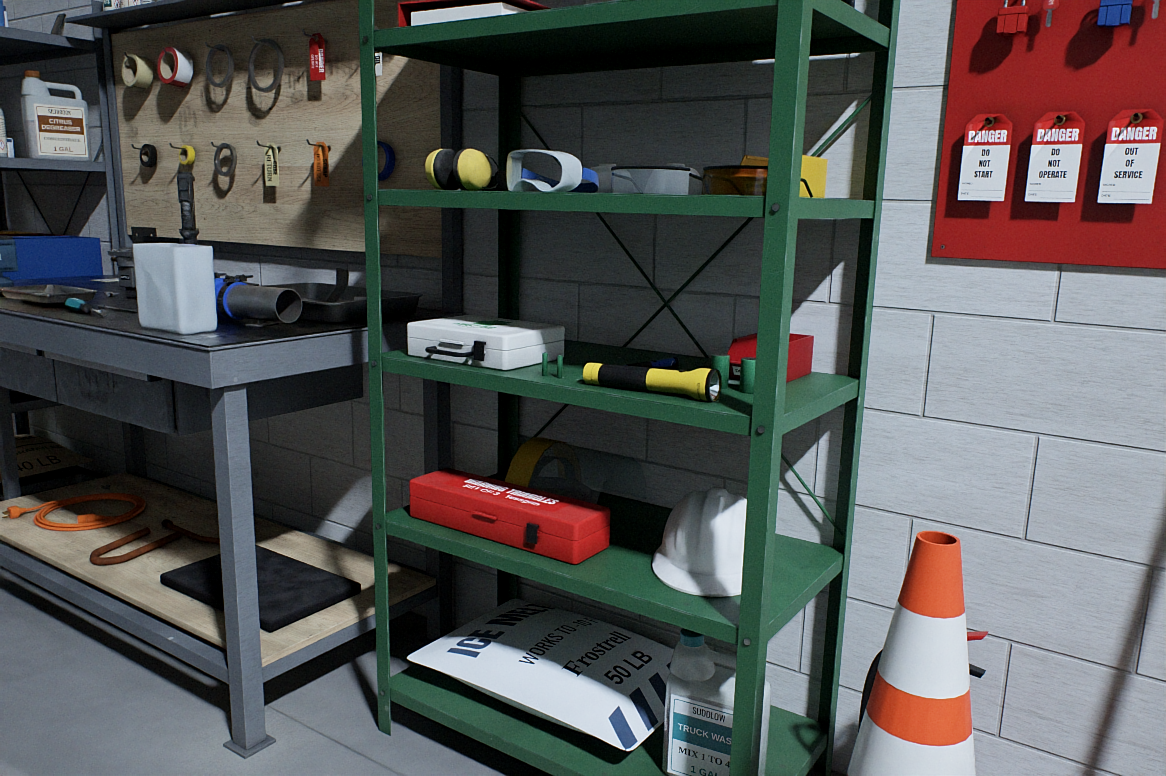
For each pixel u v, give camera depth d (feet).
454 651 6.538
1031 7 4.938
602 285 6.859
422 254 7.691
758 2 4.251
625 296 6.758
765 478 4.612
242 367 5.916
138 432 10.609
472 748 6.570
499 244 7.139
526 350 5.811
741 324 6.257
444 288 7.570
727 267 6.248
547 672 6.141
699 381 4.893
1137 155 4.714
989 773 5.776
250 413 7.103
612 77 6.522
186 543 8.564
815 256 5.882
